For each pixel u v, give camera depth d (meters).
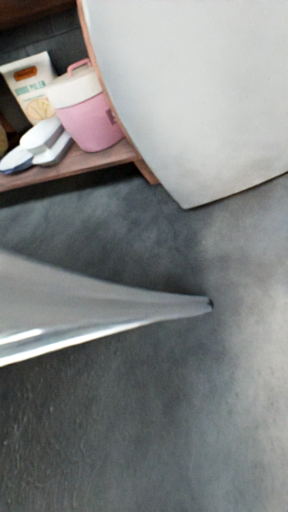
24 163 0.199
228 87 0.320
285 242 0.347
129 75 0.216
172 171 0.316
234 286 0.232
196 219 0.385
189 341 0.107
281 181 0.533
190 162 0.333
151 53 0.226
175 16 0.227
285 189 0.505
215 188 0.398
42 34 0.334
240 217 0.410
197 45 0.263
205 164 0.355
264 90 0.365
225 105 0.331
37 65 0.313
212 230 0.362
